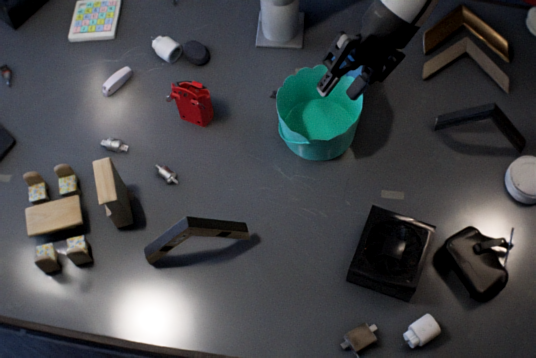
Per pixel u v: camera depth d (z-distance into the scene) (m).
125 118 1.528
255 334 1.301
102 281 1.356
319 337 1.295
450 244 1.316
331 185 1.438
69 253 1.302
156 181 1.454
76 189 1.412
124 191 1.400
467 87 1.540
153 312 1.326
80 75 1.588
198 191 1.441
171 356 1.303
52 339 1.915
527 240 1.367
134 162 1.477
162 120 1.522
